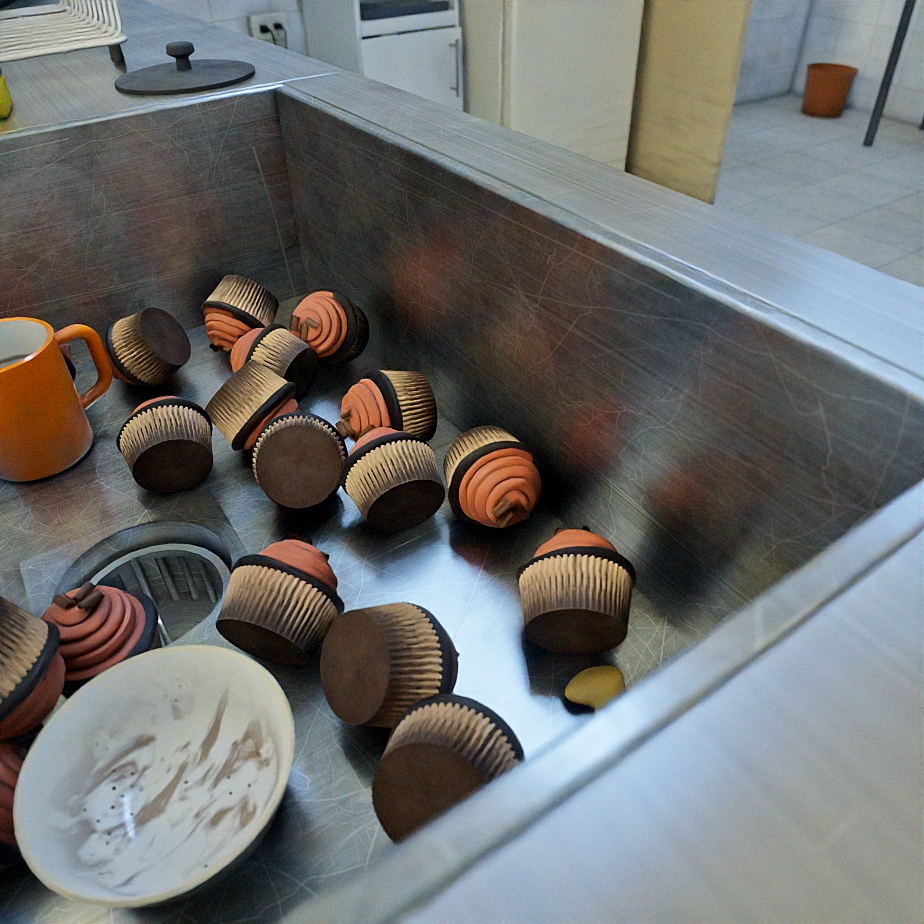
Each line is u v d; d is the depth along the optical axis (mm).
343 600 430
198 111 589
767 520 322
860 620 169
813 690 155
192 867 299
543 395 439
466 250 450
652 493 385
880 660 160
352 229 585
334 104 556
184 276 658
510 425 487
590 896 125
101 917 298
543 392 438
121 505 498
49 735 306
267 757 331
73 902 302
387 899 126
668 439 358
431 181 454
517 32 2121
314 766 350
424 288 517
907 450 251
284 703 314
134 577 506
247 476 519
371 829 326
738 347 299
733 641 166
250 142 627
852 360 259
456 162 438
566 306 387
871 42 3505
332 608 382
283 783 287
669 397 346
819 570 182
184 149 599
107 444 552
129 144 573
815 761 143
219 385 612
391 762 293
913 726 148
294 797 338
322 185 602
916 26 3306
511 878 128
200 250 653
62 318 616
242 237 669
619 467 401
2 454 497
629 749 148
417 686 331
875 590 176
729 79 2318
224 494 505
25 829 274
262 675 326
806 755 144
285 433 451
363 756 354
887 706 151
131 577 504
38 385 483
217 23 2225
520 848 132
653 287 327
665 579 404
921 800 136
